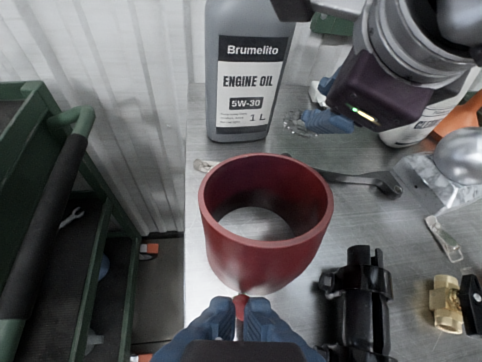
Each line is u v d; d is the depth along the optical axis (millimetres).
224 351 55
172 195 862
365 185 334
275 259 159
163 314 957
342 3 127
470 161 264
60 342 470
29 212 380
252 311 164
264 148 356
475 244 292
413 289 249
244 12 208
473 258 279
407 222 303
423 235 293
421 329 225
